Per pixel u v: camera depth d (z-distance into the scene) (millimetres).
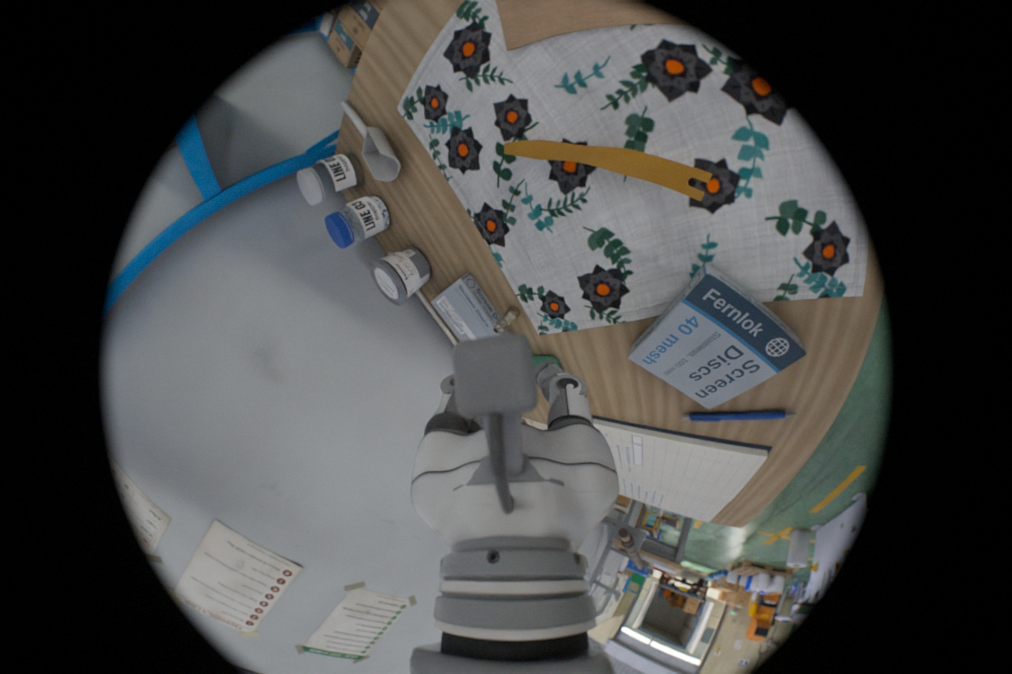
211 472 215
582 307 247
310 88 232
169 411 170
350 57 194
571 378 147
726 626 2303
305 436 338
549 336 317
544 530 64
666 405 268
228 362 249
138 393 124
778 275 99
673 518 1992
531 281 263
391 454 450
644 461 373
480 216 232
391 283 322
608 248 182
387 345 445
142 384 131
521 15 56
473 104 136
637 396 292
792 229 73
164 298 156
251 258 261
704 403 201
